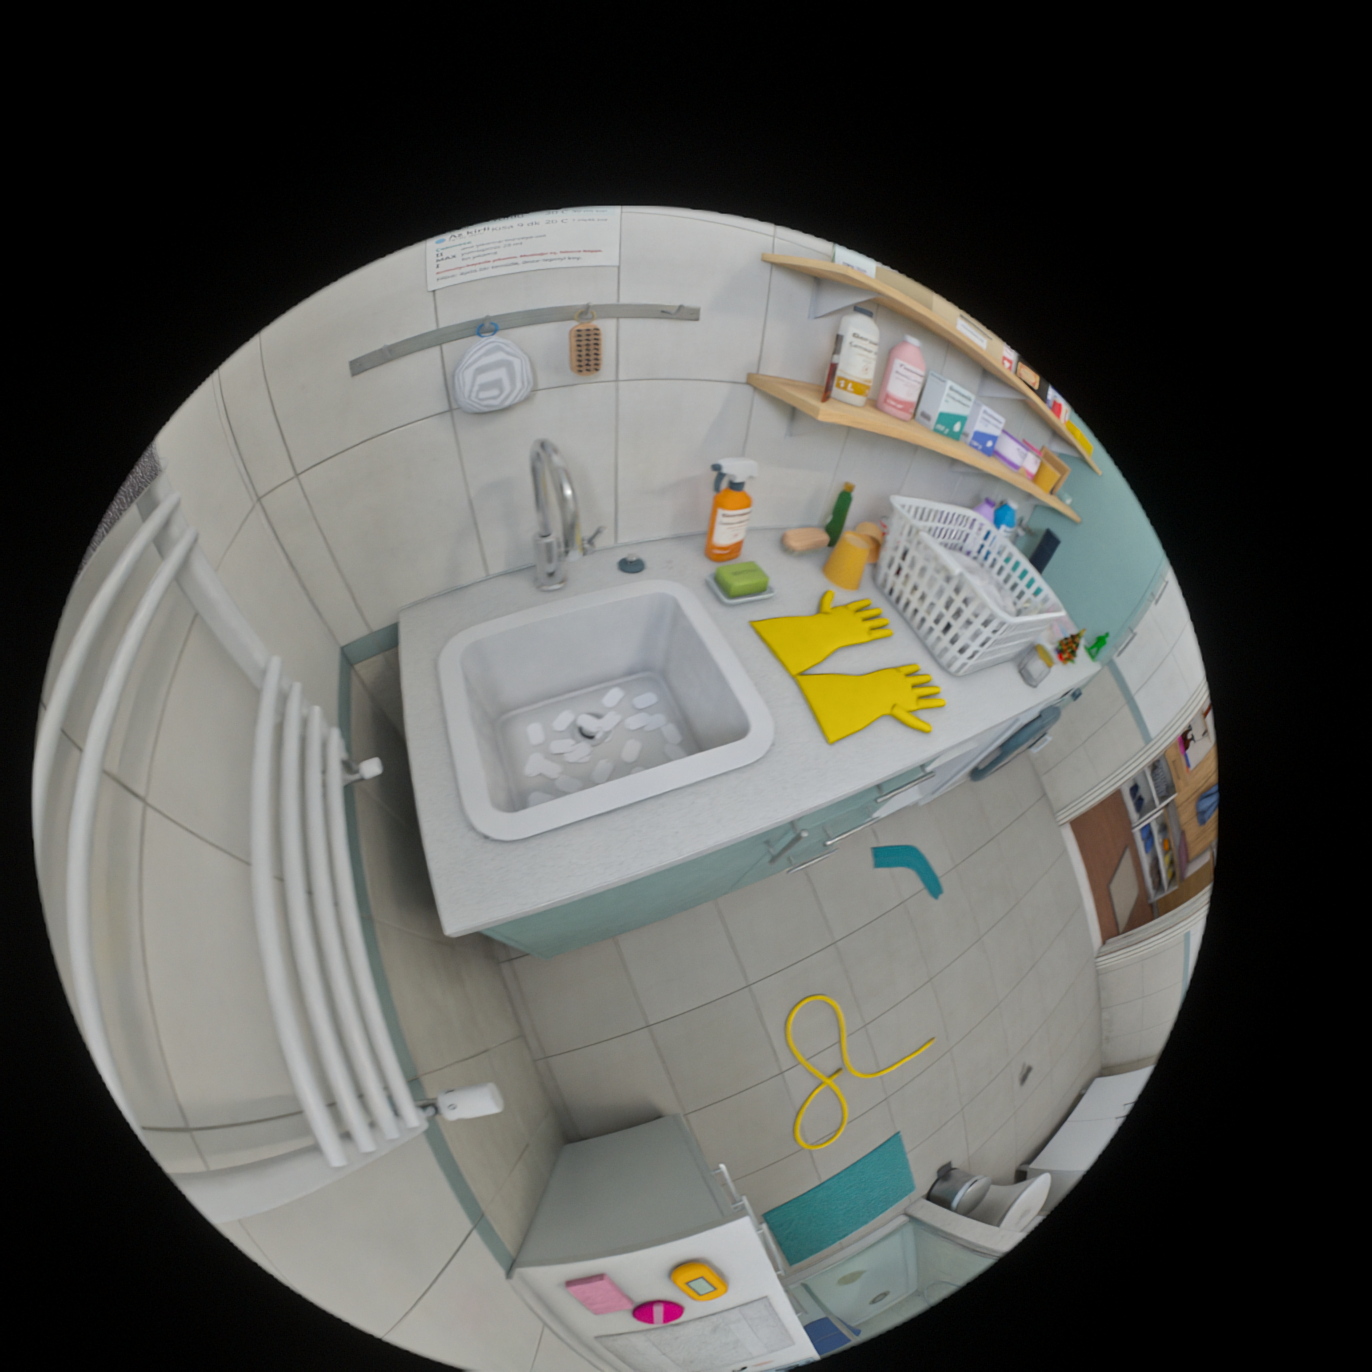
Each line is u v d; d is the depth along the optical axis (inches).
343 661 30.24
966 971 51.98
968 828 61.17
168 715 9.30
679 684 33.56
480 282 8.73
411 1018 23.85
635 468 25.65
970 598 25.93
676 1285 13.27
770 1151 43.52
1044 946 52.11
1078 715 50.42
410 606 29.57
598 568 30.79
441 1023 28.13
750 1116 45.88
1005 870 58.14
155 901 7.21
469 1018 34.43
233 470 11.30
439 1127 19.53
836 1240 34.79
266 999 11.50
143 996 5.14
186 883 9.12
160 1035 5.16
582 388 18.52
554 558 27.41
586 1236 18.40
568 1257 15.53
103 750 3.98
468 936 45.02
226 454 9.90
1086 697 46.99
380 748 35.52
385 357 11.40
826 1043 49.46
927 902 56.58
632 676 36.33
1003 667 29.44
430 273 6.52
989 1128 39.58
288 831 13.13
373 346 10.29
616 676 35.83
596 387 18.68
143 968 5.63
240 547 14.13
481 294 9.71
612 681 36.07
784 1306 11.83
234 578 13.96
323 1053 10.25
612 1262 14.89
